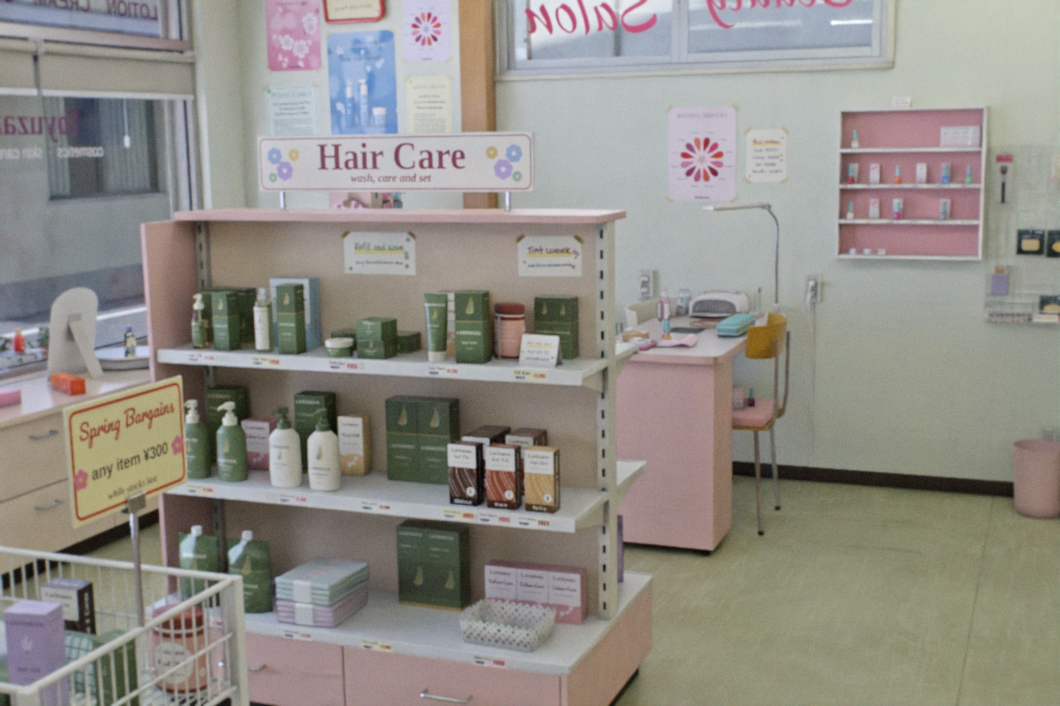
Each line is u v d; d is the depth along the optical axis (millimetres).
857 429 5647
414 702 3243
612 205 5889
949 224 5370
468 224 3363
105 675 2010
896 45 5345
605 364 3243
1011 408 5403
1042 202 5237
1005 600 4258
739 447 5851
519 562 3418
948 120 5309
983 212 5265
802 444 5745
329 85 6309
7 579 4531
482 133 3312
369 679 3281
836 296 5591
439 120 6129
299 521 3694
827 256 5579
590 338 3291
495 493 3174
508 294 3353
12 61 5106
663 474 4750
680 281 5830
